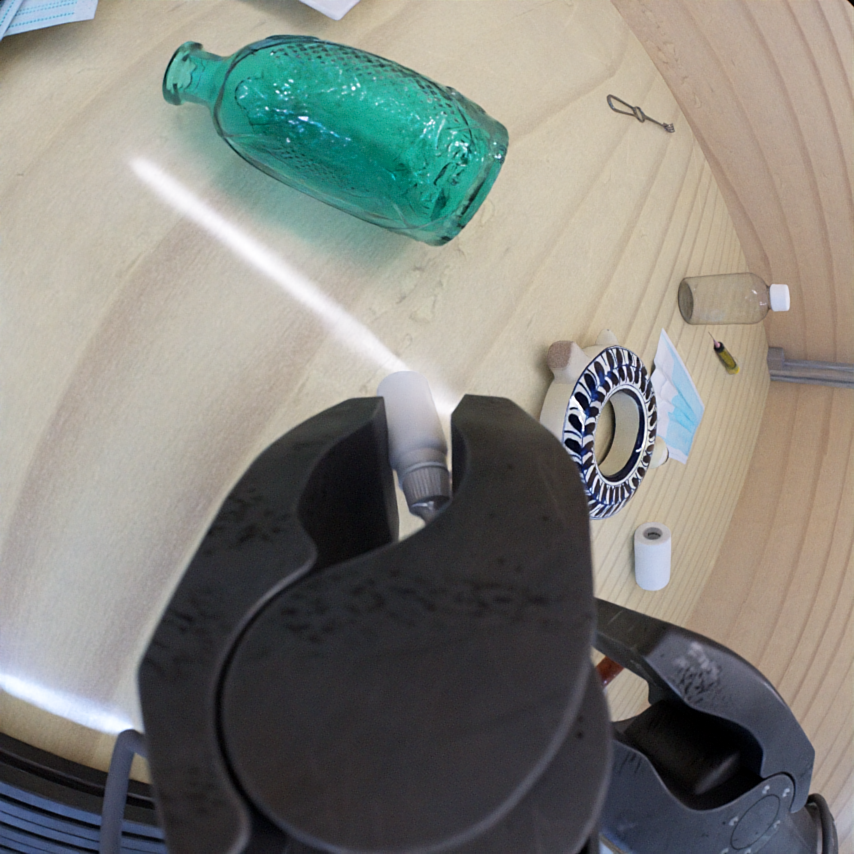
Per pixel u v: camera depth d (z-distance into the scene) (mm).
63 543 152
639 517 420
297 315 203
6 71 83
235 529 66
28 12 66
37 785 111
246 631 50
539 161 273
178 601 52
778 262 510
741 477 653
